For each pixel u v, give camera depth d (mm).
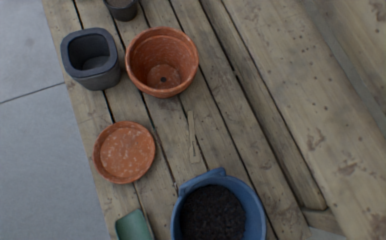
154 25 932
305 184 743
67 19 901
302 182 755
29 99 1633
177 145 803
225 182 711
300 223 771
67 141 1577
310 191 730
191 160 790
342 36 450
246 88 918
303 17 473
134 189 750
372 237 362
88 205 1479
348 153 398
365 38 410
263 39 448
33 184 1482
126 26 918
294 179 795
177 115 834
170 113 834
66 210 1458
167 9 960
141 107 830
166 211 740
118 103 825
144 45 768
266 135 876
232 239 707
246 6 467
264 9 469
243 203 734
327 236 869
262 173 806
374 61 409
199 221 724
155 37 770
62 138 1580
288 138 758
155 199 747
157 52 823
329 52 455
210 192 740
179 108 842
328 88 431
